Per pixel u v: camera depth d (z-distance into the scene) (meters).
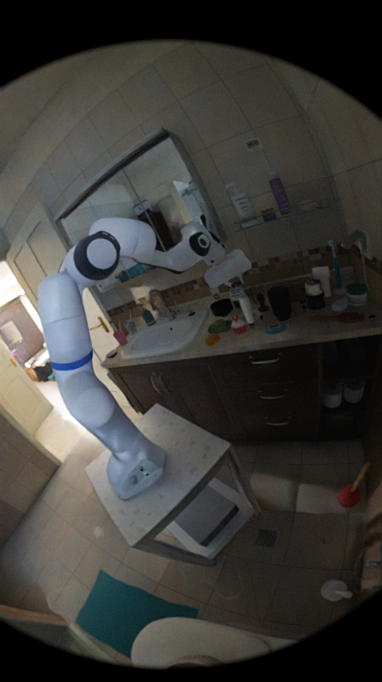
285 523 0.824
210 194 0.918
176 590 0.715
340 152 0.415
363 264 0.670
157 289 1.294
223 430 1.317
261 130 0.603
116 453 0.563
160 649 0.267
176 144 0.709
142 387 1.369
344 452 0.954
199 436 0.670
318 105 0.322
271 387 0.944
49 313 0.410
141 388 1.381
